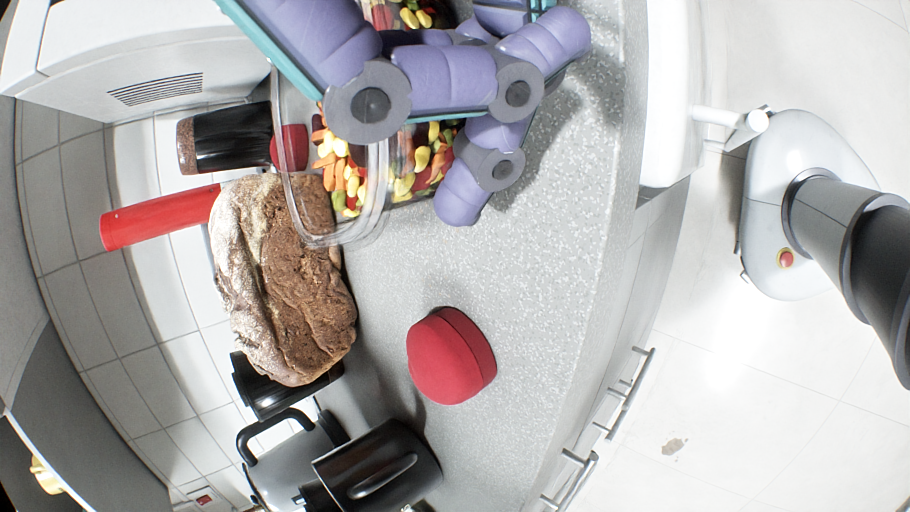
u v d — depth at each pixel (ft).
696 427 2.718
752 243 1.532
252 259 0.600
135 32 0.246
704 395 2.627
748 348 2.213
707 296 2.499
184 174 0.834
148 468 1.134
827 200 0.741
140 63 0.371
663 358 2.961
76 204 0.732
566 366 0.385
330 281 0.748
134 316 1.130
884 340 0.246
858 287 0.434
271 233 0.632
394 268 0.624
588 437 1.637
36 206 0.478
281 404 0.890
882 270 0.289
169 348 1.336
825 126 0.922
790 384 1.830
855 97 0.871
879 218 0.344
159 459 1.226
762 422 2.069
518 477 0.525
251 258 0.598
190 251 1.378
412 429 0.815
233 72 0.755
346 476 0.631
